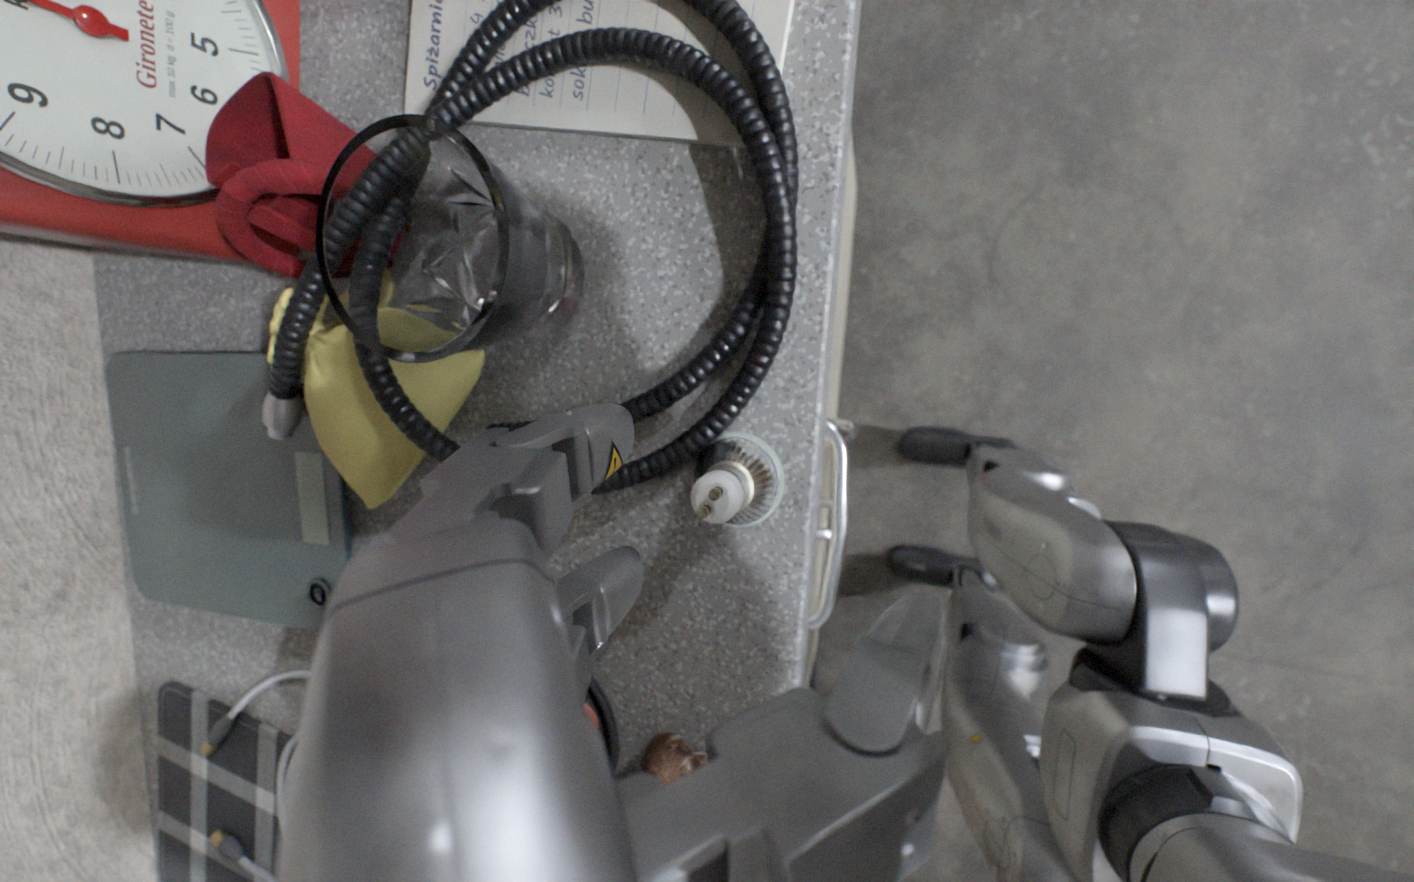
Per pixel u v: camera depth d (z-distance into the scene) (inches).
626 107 10.67
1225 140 34.82
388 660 2.90
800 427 10.74
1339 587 35.99
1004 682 24.70
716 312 10.93
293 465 13.65
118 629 17.45
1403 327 33.53
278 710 16.05
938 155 39.44
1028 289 38.89
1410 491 34.38
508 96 11.34
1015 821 17.31
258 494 14.12
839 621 45.71
